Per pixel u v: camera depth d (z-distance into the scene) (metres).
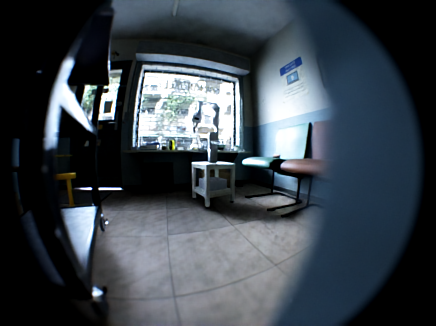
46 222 0.113
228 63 1.842
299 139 1.274
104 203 1.107
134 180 1.746
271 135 1.955
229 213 1.124
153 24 1.261
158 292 0.337
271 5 0.937
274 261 0.519
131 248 0.563
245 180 2.396
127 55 1.480
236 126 2.377
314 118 1.249
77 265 0.156
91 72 0.403
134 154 1.724
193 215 1.069
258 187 2.092
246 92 2.296
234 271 0.479
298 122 1.469
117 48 1.383
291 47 1.312
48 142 0.128
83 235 0.329
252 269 0.484
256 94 2.220
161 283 0.384
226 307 0.299
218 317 0.259
